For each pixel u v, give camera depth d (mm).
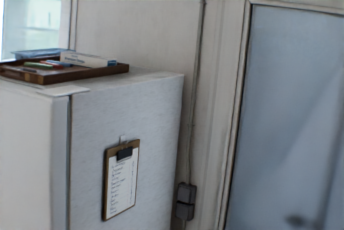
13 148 1211
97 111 1261
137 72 1603
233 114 1605
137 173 1484
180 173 1781
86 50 1931
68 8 1923
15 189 1237
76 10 1916
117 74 1526
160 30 1725
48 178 1153
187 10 1652
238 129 1621
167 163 1667
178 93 1635
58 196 1185
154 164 1587
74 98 1168
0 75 1330
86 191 1285
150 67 1775
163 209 1711
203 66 1655
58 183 1176
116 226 1454
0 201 1288
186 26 1665
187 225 1803
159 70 1693
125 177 1425
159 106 1540
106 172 1335
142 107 1452
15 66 1477
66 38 1954
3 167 1250
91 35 1904
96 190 1326
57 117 1127
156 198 1647
